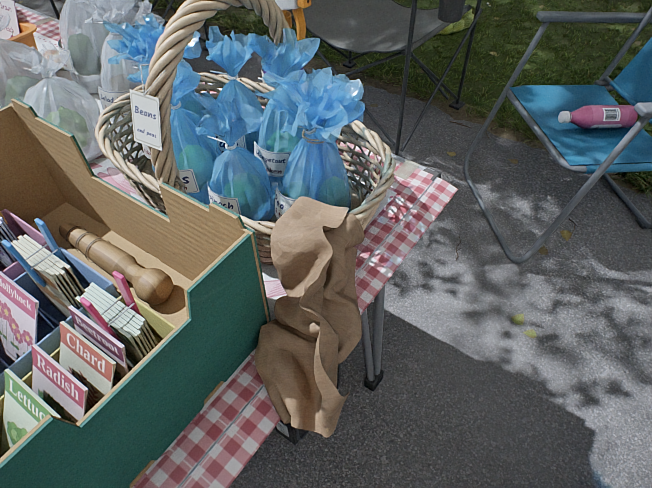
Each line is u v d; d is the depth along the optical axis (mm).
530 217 1671
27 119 597
